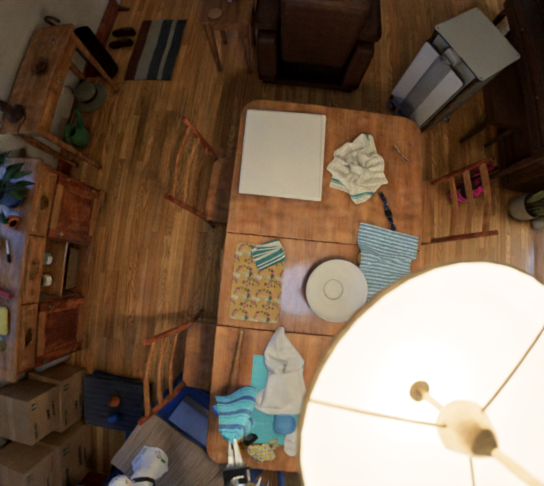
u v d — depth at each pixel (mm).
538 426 338
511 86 1793
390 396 411
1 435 1382
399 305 389
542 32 1531
